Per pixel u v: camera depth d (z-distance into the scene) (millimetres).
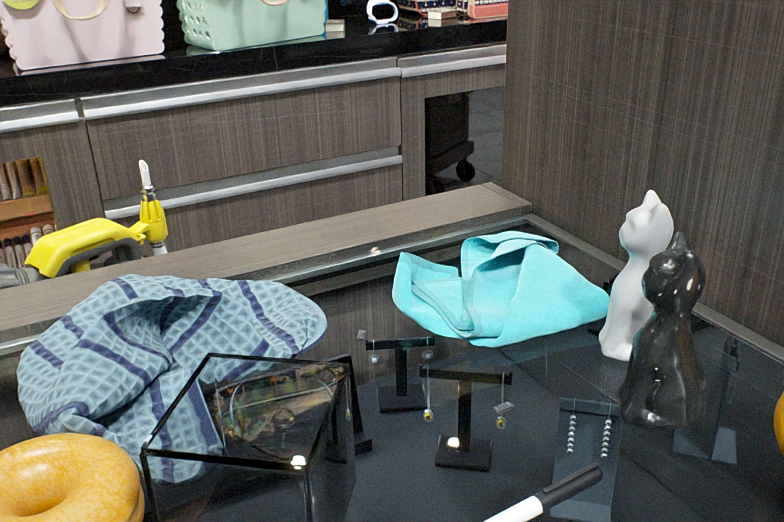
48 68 1472
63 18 1456
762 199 525
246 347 490
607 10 616
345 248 682
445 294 572
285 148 1712
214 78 1593
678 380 425
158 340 492
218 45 1572
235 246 691
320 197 1803
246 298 575
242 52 1599
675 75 568
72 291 620
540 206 758
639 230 469
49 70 1454
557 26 675
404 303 553
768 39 493
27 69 1470
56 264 1252
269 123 1672
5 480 365
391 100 1791
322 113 1722
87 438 387
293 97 1674
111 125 1517
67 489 368
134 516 364
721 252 567
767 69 499
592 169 676
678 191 592
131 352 454
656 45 578
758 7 494
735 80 522
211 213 1689
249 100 1630
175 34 1803
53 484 374
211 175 1655
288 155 1722
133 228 1395
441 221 730
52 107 1469
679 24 554
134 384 438
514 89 753
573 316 536
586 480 394
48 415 413
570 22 658
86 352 431
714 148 551
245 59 1608
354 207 1858
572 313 536
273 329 543
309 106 1700
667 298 409
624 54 610
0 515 342
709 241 575
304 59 1668
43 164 1486
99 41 1505
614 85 628
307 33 1703
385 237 700
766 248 531
